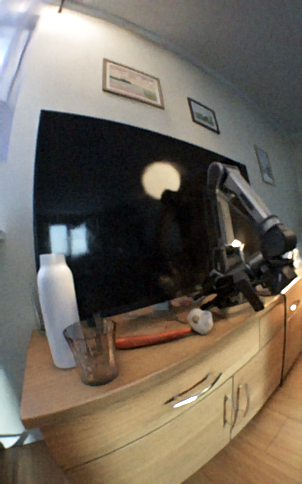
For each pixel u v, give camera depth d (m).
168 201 0.566
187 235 0.596
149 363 0.302
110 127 0.477
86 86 0.723
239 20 0.841
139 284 0.484
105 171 0.460
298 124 2.222
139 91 0.896
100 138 0.458
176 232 0.571
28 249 0.566
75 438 0.193
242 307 0.485
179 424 0.301
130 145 0.510
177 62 1.160
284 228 0.375
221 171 0.490
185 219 0.598
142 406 0.264
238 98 1.688
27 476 0.281
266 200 1.626
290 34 0.864
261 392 0.502
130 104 0.860
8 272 0.520
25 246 0.561
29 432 0.437
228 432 0.392
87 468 0.187
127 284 0.465
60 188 0.393
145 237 0.509
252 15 0.776
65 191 0.399
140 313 0.606
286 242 0.345
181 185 0.605
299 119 2.094
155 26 0.933
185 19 0.875
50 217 0.377
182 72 1.170
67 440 0.186
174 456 0.283
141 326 0.489
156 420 0.274
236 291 0.460
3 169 0.526
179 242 0.574
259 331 0.495
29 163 0.581
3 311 0.493
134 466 0.231
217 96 1.407
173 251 0.558
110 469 0.206
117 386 0.240
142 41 0.975
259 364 0.490
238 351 0.425
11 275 0.525
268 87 1.575
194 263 0.601
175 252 0.562
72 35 0.676
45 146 0.375
